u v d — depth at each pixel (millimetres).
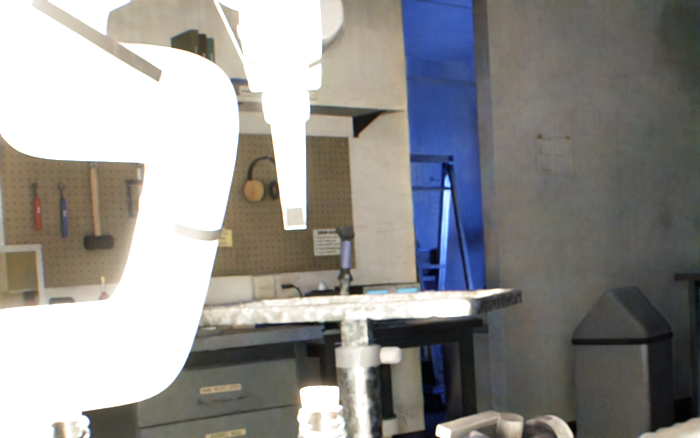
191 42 3577
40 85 648
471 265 9466
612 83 6249
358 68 4271
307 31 506
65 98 655
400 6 4400
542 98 5864
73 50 665
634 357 4847
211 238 793
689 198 6782
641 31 6410
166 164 754
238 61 3905
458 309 2215
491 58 5599
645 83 6451
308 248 4119
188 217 782
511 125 5715
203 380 3076
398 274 4451
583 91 6084
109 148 700
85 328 771
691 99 6763
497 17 5616
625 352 4864
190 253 793
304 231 4103
